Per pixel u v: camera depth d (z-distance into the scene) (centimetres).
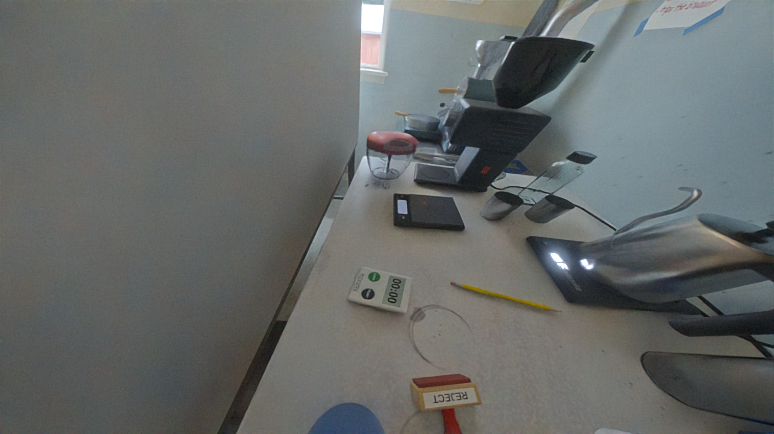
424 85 121.8
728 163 33.4
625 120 49.6
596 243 32.7
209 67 14.6
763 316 17.6
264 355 81.2
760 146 30.8
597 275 30.5
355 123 86.8
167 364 15.1
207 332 18.7
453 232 39.3
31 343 8.5
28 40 7.3
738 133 33.0
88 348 10.4
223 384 22.5
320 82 37.4
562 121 68.2
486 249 36.5
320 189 48.9
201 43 13.8
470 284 30.2
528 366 22.5
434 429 17.9
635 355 24.6
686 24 41.8
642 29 49.6
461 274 31.5
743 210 31.2
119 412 12.4
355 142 96.1
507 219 44.7
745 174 31.6
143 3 10.4
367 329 23.8
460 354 22.7
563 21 58.9
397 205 41.3
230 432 53.2
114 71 9.7
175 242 14.2
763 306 28.2
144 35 10.6
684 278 23.9
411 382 19.9
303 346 21.7
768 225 20.6
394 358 21.8
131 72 10.4
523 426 18.6
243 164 20.0
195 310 16.9
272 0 20.3
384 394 19.4
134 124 10.8
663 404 21.1
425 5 92.7
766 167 30.0
